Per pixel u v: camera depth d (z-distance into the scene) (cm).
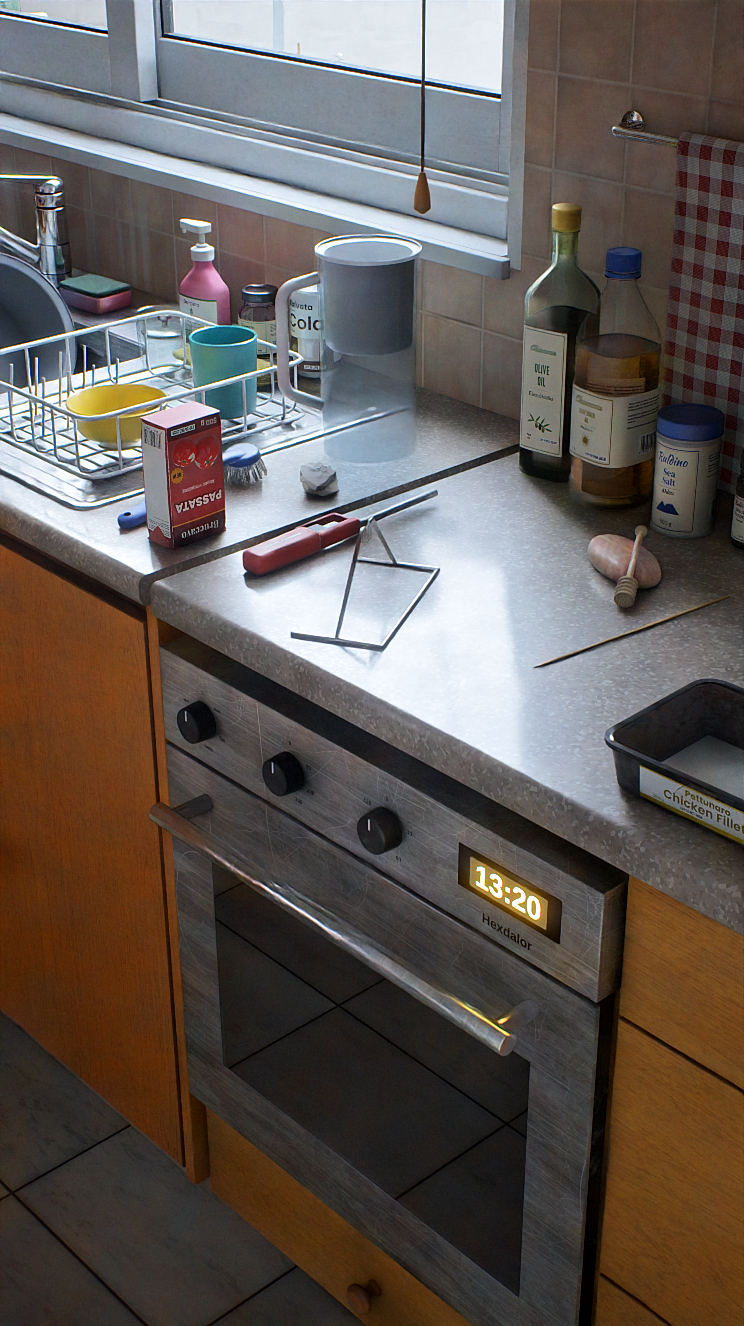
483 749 148.0
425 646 164.7
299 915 165.1
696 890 132.8
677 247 186.0
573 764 145.7
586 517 191.5
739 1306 148.6
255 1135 198.7
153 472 181.8
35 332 260.6
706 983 139.1
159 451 179.8
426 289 223.3
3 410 222.6
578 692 156.6
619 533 187.6
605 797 141.2
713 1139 144.3
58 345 257.4
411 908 161.9
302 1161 192.5
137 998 213.5
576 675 159.5
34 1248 222.1
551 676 159.3
